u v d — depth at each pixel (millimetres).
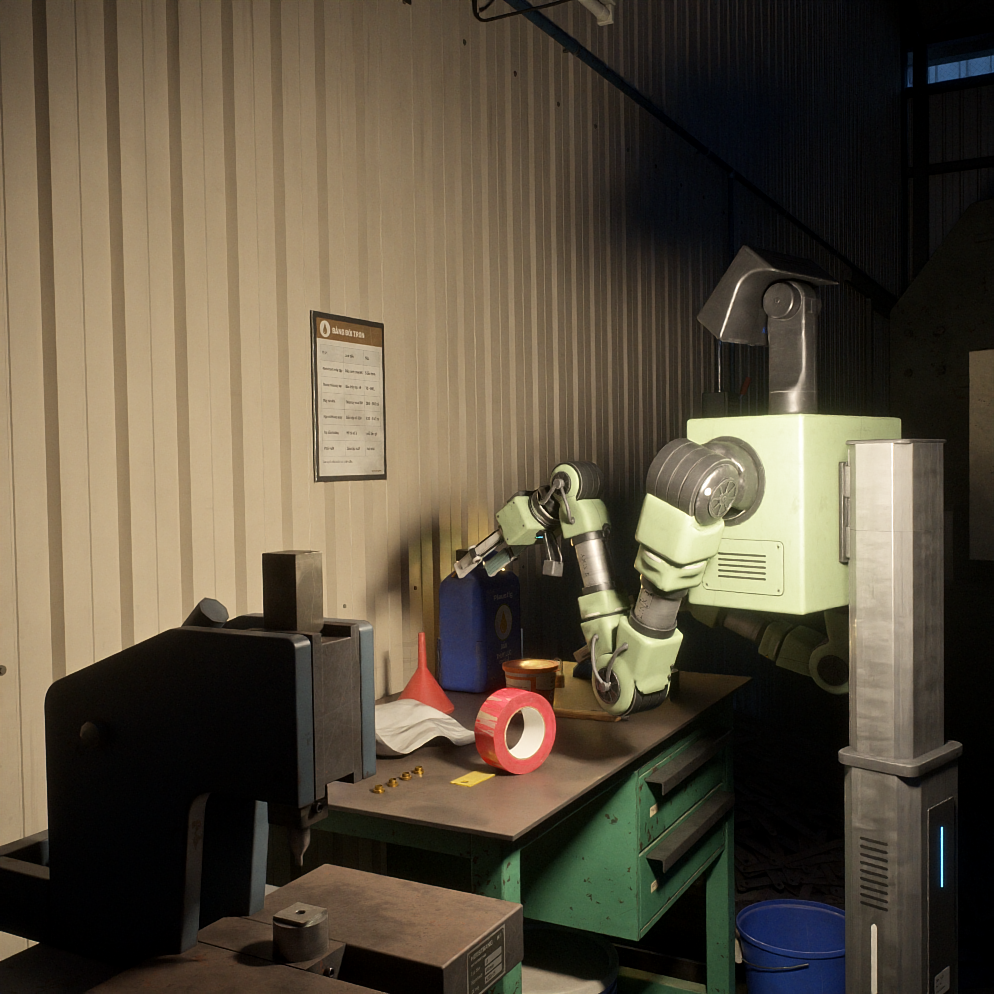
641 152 3478
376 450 2176
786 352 1576
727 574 1512
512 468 2727
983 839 3303
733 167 4365
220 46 1799
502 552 1825
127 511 1633
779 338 1583
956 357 4220
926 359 4317
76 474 1545
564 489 1631
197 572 1754
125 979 969
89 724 1050
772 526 1459
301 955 998
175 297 1731
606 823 1857
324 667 974
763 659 4777
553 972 2032
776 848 2889
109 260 1619
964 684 3707
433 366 2390
